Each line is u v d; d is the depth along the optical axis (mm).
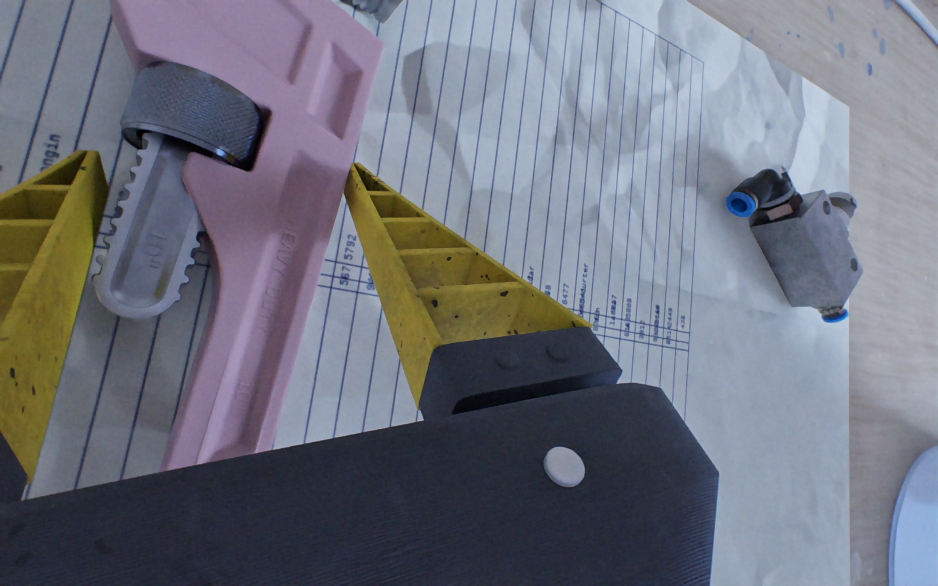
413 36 170
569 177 198
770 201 238
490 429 67
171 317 130
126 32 111
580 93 205
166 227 114
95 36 127
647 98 225
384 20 161
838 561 265
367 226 124
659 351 214
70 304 91
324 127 133
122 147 127
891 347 317
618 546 58
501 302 109
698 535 62
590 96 208
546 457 64
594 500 62
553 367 89
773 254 252
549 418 71
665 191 225
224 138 115
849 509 278
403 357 103
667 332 218
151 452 125
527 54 194
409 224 122
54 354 82
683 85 238
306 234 131
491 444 65
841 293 241
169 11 113
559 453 65
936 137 378
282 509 52
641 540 59
